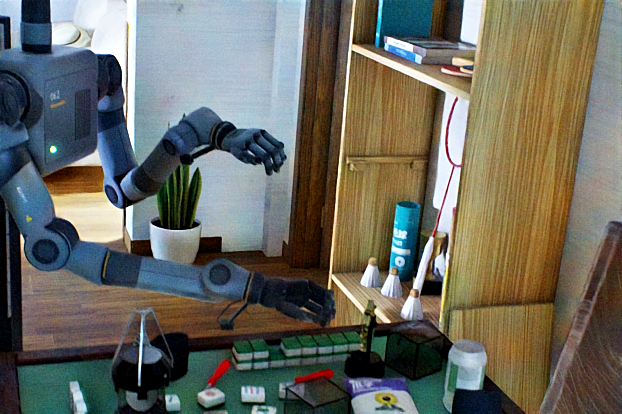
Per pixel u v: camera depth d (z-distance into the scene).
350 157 2.820
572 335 1.475
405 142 2.881
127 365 1.315
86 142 2.072
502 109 2.094
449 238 2.667
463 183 2.122
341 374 1.755
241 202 4.407
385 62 2.504
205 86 4.174
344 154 2.826
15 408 1.533
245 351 1.729
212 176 4.319
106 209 4.923
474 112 2.073
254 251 4.494
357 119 2.804
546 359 2.314
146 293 3.925
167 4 4.007
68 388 1.630
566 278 2.292
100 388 1.639
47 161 1.920
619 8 2.070
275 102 4.230
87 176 5.465
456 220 2.152
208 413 1.546
